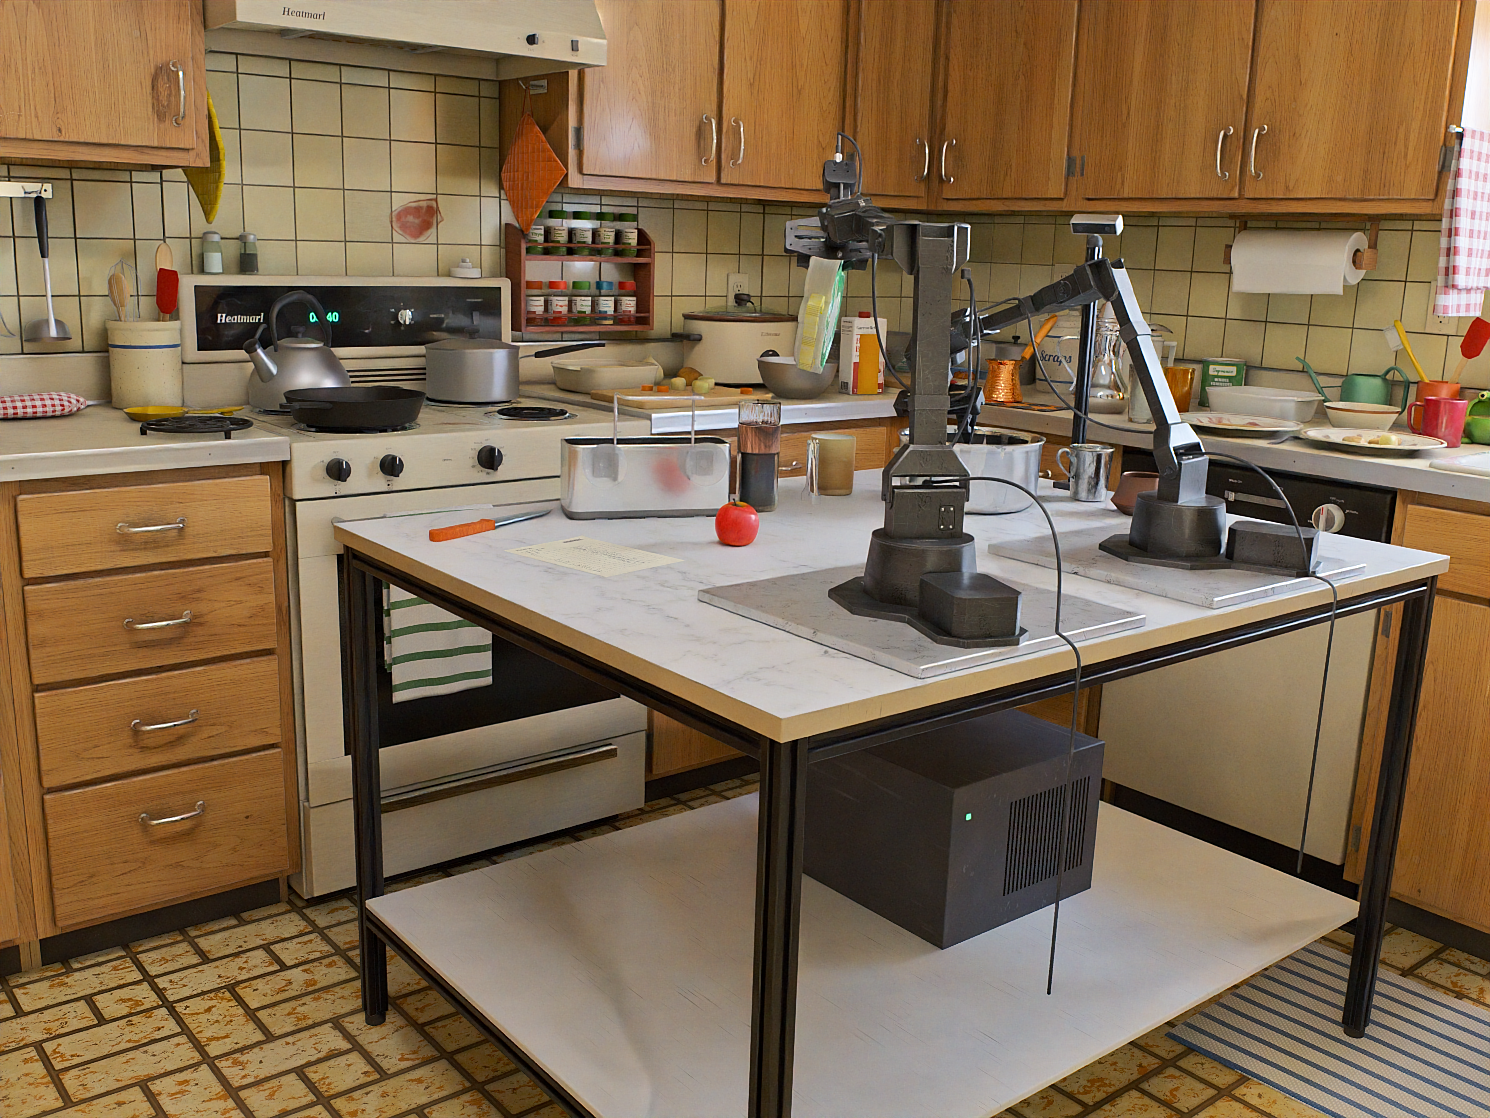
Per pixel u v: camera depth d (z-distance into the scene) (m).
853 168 2.016
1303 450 2.650
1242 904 2.276
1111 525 2.195
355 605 2.082
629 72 3.018
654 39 3.041
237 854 2.481
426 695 2.559
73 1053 2.137
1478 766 2.454
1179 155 3.097
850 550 2.015
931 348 1.607
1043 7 3.330
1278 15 2.875
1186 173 3.089
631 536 2.060
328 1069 2.126
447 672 2.576
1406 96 2.693
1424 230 3.007
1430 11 2.637
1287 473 2.746
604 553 1.938
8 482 2.135
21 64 2.272
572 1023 1.865
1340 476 2.571
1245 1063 2.216
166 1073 2.097
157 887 2.398
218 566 2.358
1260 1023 2.336
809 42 3.317
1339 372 3.194
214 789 2.430
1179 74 3.071
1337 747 2.672
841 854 2.254
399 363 3.087
